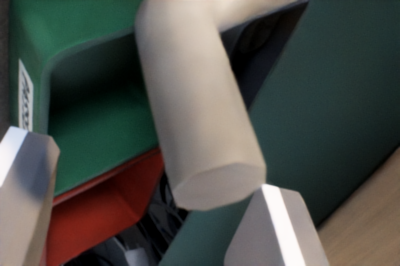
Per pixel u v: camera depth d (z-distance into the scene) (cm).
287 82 14.9
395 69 11.8
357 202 11.6
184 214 88.2
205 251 22.9
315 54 13.6
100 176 60.7
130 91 65.7
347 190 14.6
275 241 7.4
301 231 7.7
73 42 37.7
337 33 12.7
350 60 12.8
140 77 64.0
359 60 12.5
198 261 23.8
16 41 43.1
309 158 15.4
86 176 57.6
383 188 10.8
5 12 43.1
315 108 14.4
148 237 90.1
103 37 39.1
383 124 12.7
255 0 5.3
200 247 23.1
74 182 56.7
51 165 7.6
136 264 80.3
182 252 24.8
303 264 7.0
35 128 46.4
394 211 10.7
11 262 5.4
